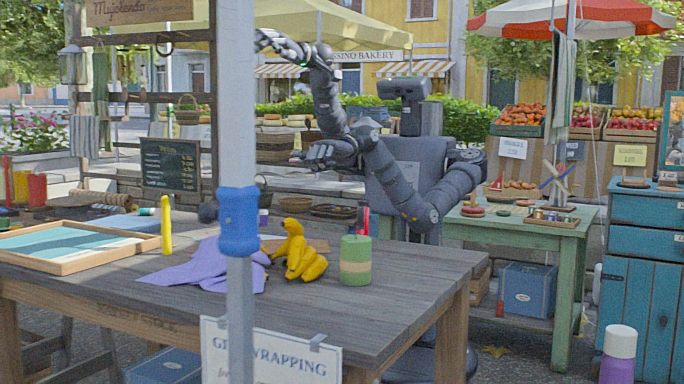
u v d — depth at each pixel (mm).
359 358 958
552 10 2501
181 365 1852
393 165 1629
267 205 3606
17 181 2279
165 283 1278
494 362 2721
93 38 4195
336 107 1725
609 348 1292
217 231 1773
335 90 1664
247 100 711
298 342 1008
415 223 1709
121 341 2891
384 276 1358
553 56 2671
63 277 1309
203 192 5121
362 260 1276
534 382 2529
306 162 1476
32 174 2241
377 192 2065
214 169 3987
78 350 2777
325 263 1353
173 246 1588
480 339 2980
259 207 3584
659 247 2328
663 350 2370
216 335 1094
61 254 1428
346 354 969
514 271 2762
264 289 1256
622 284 2412
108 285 1262
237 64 692
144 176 4275
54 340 2288
